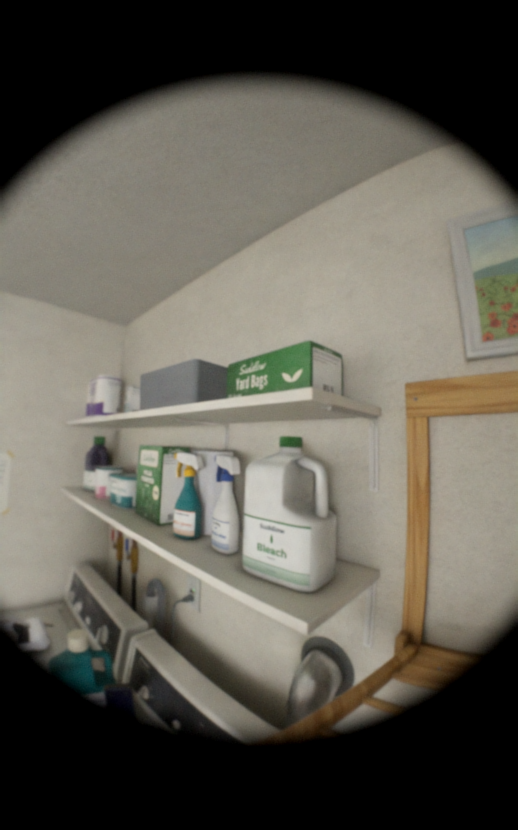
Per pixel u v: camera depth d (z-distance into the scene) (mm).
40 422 1383
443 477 525
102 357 1632
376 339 649
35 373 1378
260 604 450
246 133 589
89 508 1065
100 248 1006
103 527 1567
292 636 702
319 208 802
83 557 1472
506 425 462
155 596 1099
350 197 732
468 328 499
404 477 575
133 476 1112
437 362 555
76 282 1233
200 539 757
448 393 520
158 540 730
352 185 723
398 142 576
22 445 1316
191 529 749
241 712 597
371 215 684
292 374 548
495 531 452
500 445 465
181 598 1047
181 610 1040
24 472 1313
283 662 708
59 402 1455
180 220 879
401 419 592
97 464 1389
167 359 1314
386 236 653
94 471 1344
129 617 990
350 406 516
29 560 1282
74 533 1453
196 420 873
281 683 702
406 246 617
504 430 464
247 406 529
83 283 1244
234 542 665
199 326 1161
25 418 1334
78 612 1183
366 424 644
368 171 673
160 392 816
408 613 513
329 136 586
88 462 1380
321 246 784
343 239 736
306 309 797
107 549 1569
